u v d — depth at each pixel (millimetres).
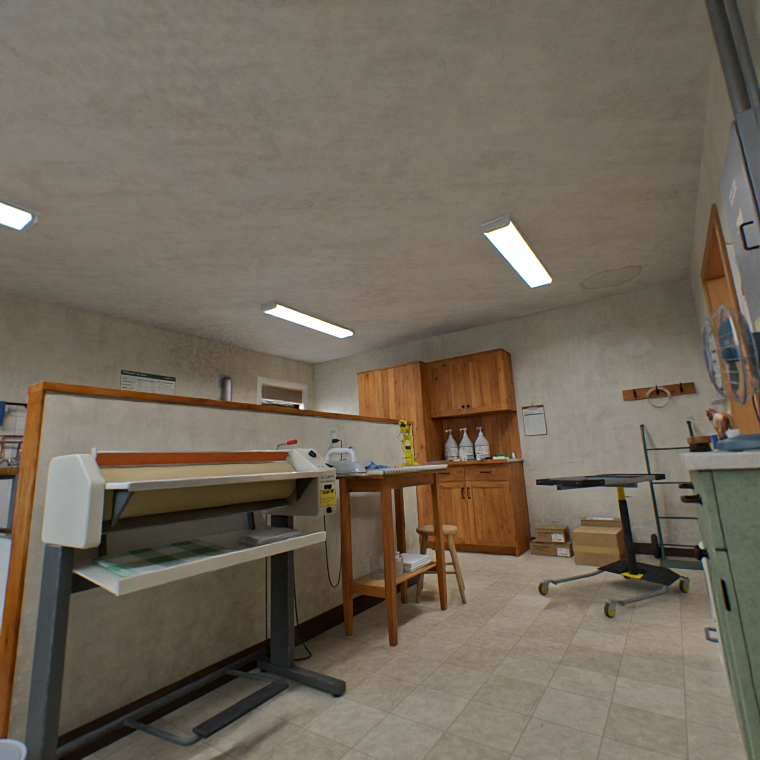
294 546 1628
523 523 4195
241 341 5117
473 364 4629
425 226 2812
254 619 2018
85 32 1483
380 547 2925
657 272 3721
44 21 1441
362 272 3439
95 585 1370
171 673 1672
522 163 2254
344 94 1782
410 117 1917
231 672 1736
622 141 2130
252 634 1997
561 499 4228
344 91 1767
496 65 1684
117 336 4149
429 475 2723
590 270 3613
